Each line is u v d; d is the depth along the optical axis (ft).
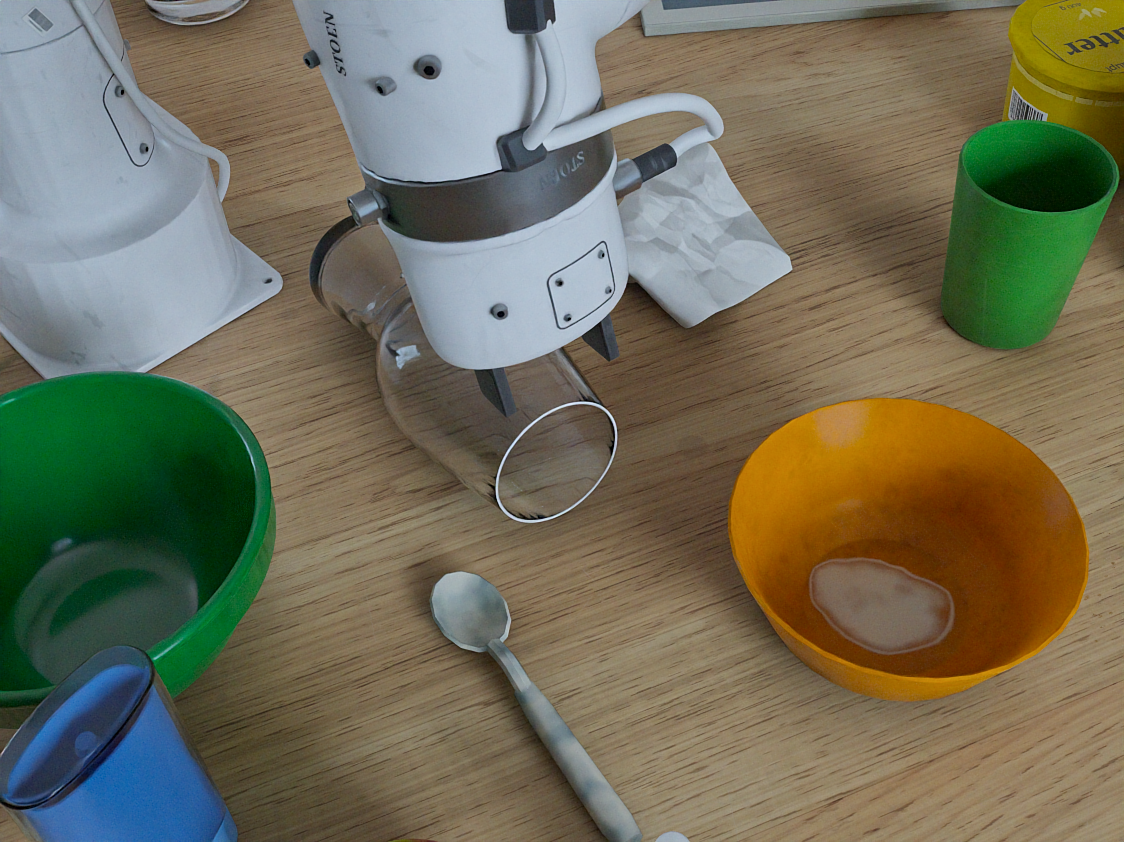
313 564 1.970
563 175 1.258
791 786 1.711
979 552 1.887
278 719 1.802
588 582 1.931
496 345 1.388
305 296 2.357
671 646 1.855
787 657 1.837
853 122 2.634
